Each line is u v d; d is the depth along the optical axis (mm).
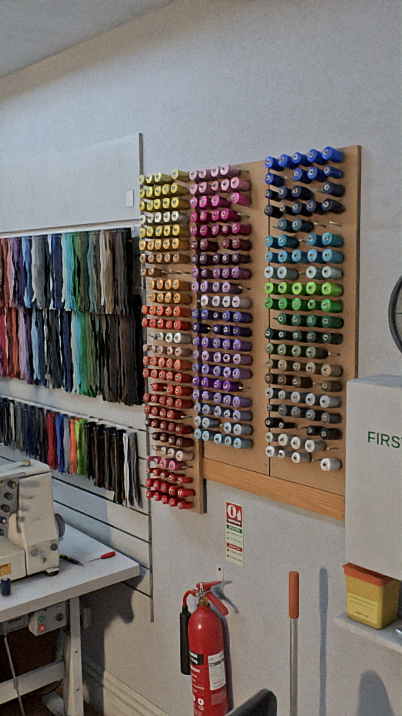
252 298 2108
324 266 1902
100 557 2645
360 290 1846
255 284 2094
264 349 2092
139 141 2436
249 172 2069
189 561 2475
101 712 2974
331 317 1839
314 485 2000
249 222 2088
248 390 2157
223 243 2091
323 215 1888
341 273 1851
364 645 1946
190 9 2212
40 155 2948
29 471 2483
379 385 1654
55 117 2837
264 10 1994
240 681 2338
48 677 2800
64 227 2865
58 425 2919
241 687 2337
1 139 3180
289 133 1970
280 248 1986
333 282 1885
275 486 2110
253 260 2091
